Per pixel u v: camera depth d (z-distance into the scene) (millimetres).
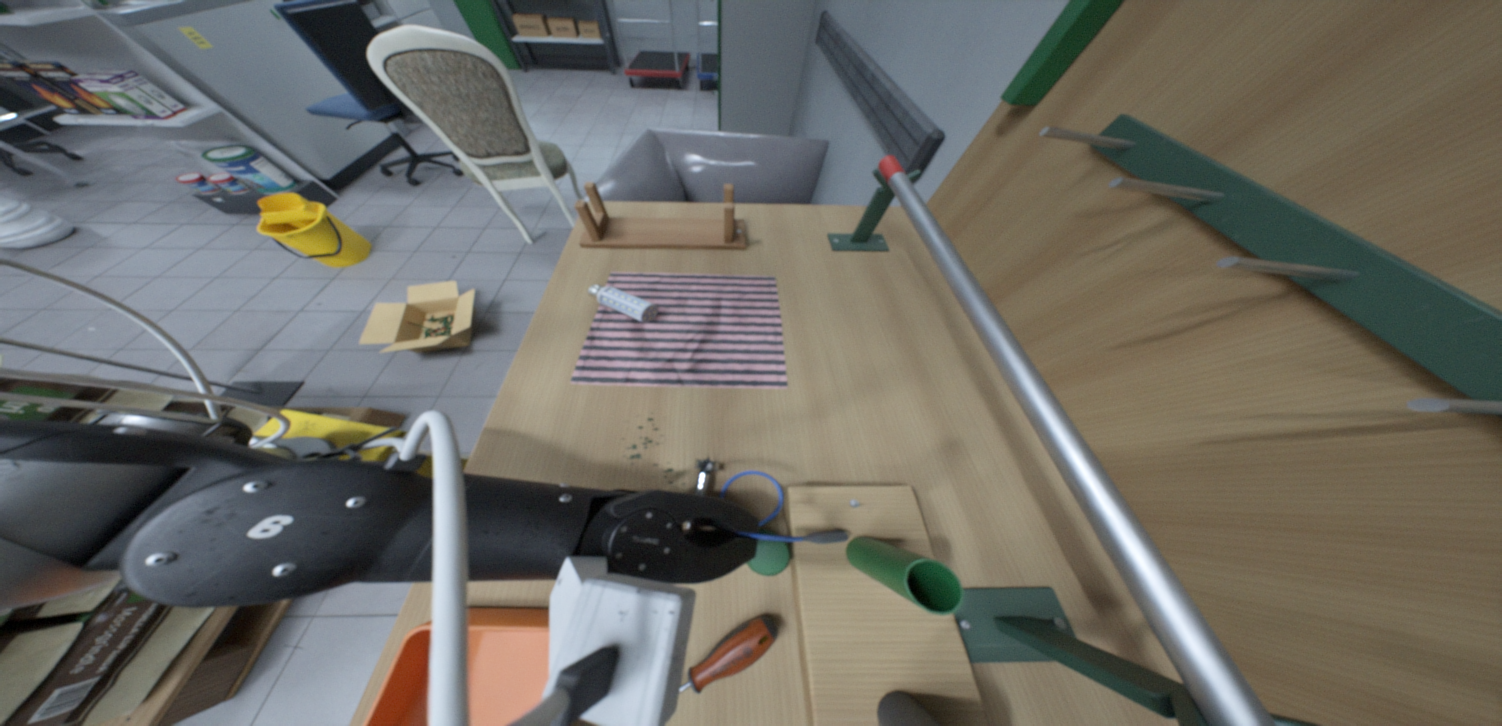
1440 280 171
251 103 1655
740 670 222
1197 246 261
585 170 2312
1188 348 266
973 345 418
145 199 1976
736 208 591
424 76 1047
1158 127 284
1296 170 216
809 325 431
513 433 336
